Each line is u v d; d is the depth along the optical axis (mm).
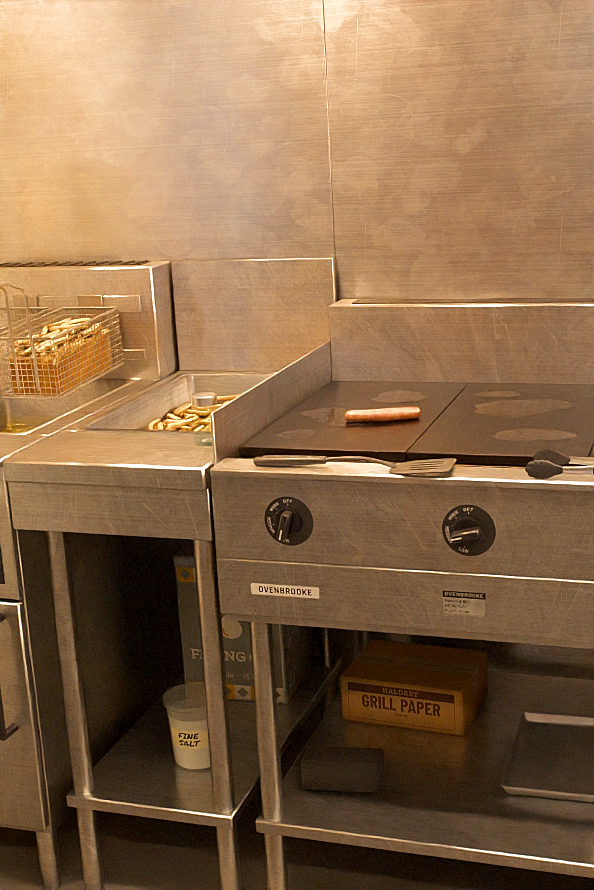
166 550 2873
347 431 2259
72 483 2162
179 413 2701
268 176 2750
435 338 2603
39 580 2341
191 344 2872
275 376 2363
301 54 2659
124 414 2541
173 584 2916
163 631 2871
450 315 2580
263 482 2059
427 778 2393
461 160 2609
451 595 2004
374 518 2013
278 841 2296
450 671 2608
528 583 1958
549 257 2602
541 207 2582
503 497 1935
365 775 2339
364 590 2051
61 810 2446
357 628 2095
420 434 2209
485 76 2551
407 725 2585
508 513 1939
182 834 2665
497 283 2650
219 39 2706
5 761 2380
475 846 2164
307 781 2364
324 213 2731
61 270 2826
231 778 2308
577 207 2559
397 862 2522
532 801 2293
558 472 1895
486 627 1999
